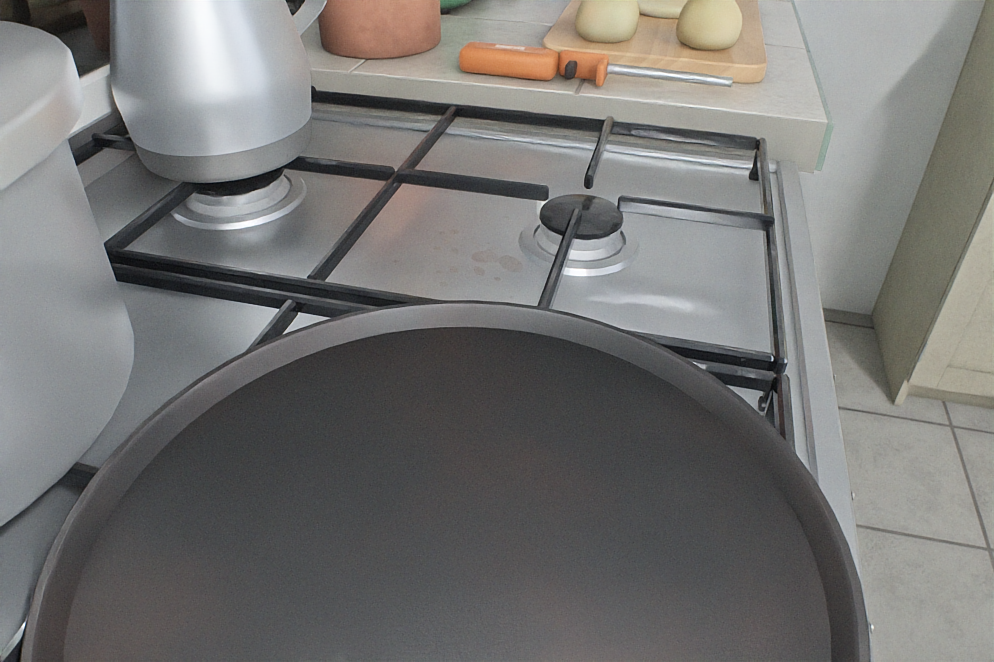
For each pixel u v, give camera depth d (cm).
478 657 21.2
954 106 149.6
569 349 32.6
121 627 21.7
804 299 42.1
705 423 29.0
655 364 31.2
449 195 53.1
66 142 26.9
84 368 26.6
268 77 43.8
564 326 33.1
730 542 24.5
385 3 63.2
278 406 29.5
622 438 28.3
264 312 41.6
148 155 45.6
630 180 55.3
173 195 45.2
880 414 158.0
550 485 26.4
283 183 53.0
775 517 25.3
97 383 27.4
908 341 157.0
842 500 30.4
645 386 30.7
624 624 22.1
